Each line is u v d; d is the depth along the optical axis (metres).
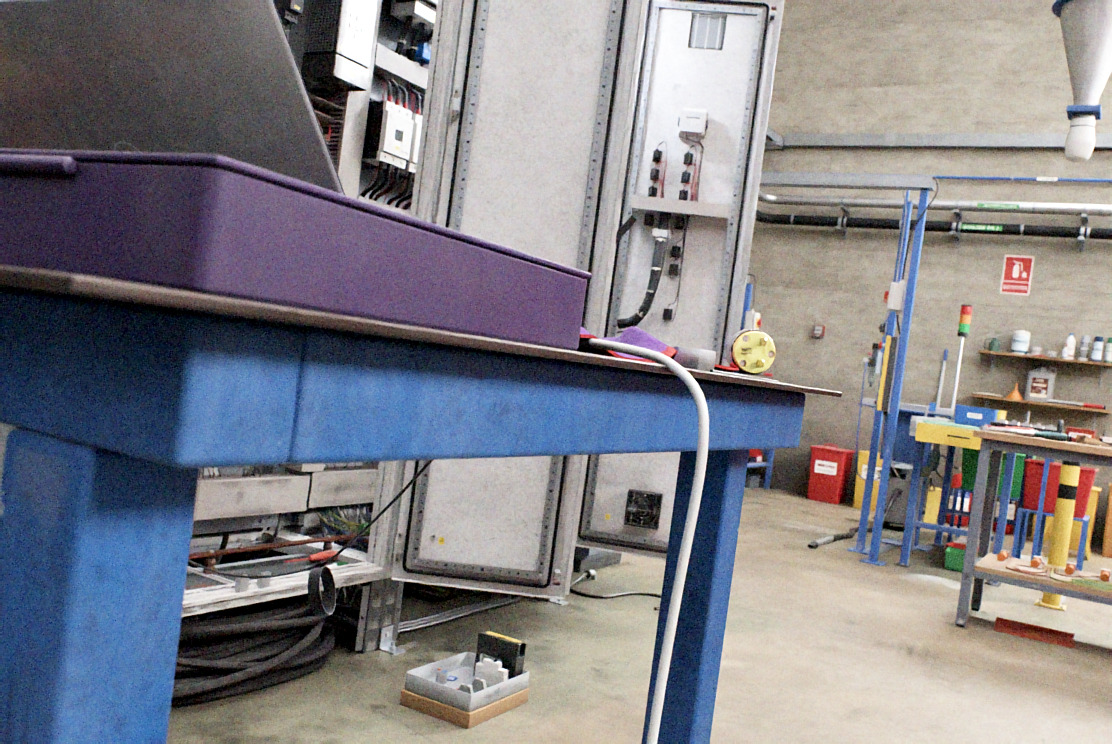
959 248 8.051
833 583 4.669
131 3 0.721
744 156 3.501
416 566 2.742
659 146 3.550
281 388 0.348
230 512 2.684
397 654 2.758
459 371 0.437
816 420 8.575
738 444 0.761
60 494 0.343
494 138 2.715
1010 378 7.820
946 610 4.389
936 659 3.501
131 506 0.354
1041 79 7.800
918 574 5.242
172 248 0.320
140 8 0.721
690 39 3.539
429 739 2.196
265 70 0.715
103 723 0.356
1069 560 6.599
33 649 0.347
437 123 2.698
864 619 3.988
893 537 6.574
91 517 0.341
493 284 0.462
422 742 2.175
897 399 5.382
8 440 0.360
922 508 6.266
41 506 0.348
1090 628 4.417
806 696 2.873
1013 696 3.162
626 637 3.247
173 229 0.320
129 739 0.366
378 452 0.397
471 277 0.446
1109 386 7.475
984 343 7.847
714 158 3.518
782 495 8.269
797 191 8.746
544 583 2.767
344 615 2.920
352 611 2.992
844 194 8.537
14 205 0.360
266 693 2.339
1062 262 7.670
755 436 0.793
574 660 2.921
